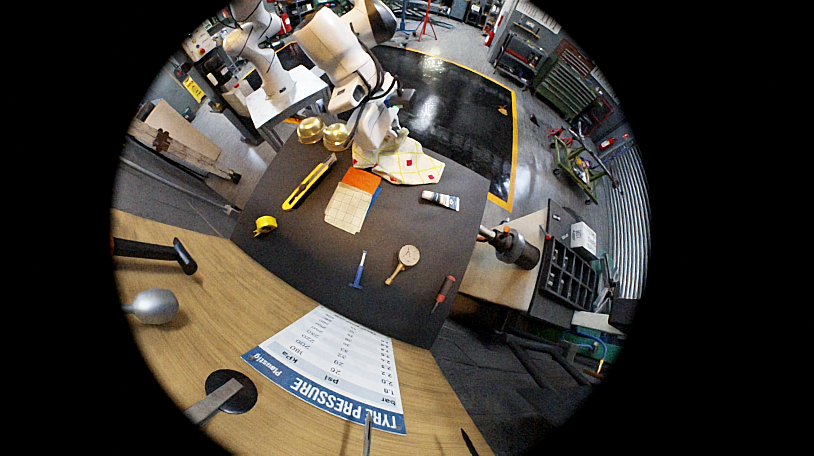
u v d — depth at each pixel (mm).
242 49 299
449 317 1200
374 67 225
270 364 125
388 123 331
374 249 417
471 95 1739
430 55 1978
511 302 593
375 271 406
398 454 69
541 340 356
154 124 566
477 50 2189
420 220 432
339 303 389
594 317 313
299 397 103
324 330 266
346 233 424
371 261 411
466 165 1481
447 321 996
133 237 92
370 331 354
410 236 424
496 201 1409
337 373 167
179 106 1477
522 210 1396
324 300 389
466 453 68
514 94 1839
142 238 110
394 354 286
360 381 168
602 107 986
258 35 294
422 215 435
